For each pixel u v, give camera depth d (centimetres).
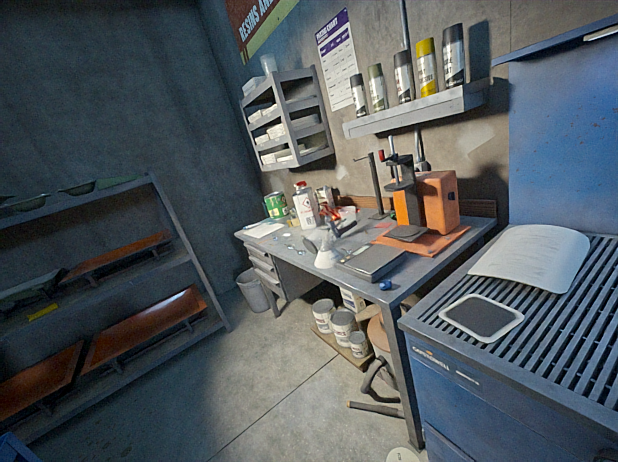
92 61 222.9
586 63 74.4
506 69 92.1
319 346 194.3
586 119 78.9
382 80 117.7
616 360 51.9
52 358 230.0
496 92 97.1
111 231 249.2
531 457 58.8
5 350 223.5
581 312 63.0
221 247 307.8
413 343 76.2
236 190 306.3
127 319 256.8
